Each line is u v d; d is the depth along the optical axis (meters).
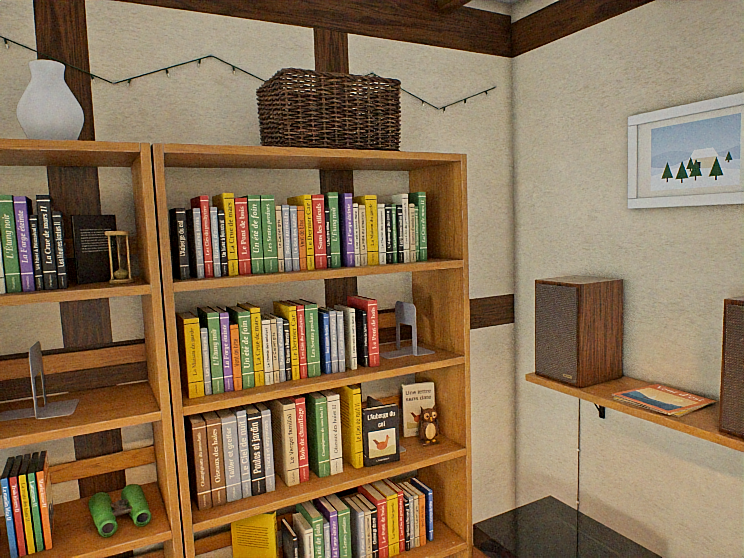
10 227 1.139
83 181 1.412
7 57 1.311
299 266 1.458
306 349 1.485
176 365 1.260
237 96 1.585
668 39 1.509
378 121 1.475
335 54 1.719
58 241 1.180
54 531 1.290
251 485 1.441
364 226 1.537
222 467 1.394
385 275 1.871
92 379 1.458
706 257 1.468
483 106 2.016
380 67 1.800
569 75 1.827
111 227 1.345
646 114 1.565
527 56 1.989
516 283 2.144
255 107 1.613
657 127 1.545
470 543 1.739
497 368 2.149
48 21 1.345
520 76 2.029
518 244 2.116
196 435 1.355
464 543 1.727
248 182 1.621
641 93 1.598
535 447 2.122
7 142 1.069
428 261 1.624
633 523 1.743
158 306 1.232
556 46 1.865
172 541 1.294
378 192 1.833
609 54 1.682
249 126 1.609
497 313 2.125
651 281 1.622
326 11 1.693
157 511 1.374
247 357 1.404
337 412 1.542
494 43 2.017
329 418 1.532
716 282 1.449
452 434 1.760
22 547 1.190
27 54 1.330
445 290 1.730
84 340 1.442
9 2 1.303
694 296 1.507
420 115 1.888
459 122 1.969
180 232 1.299
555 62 1.876
